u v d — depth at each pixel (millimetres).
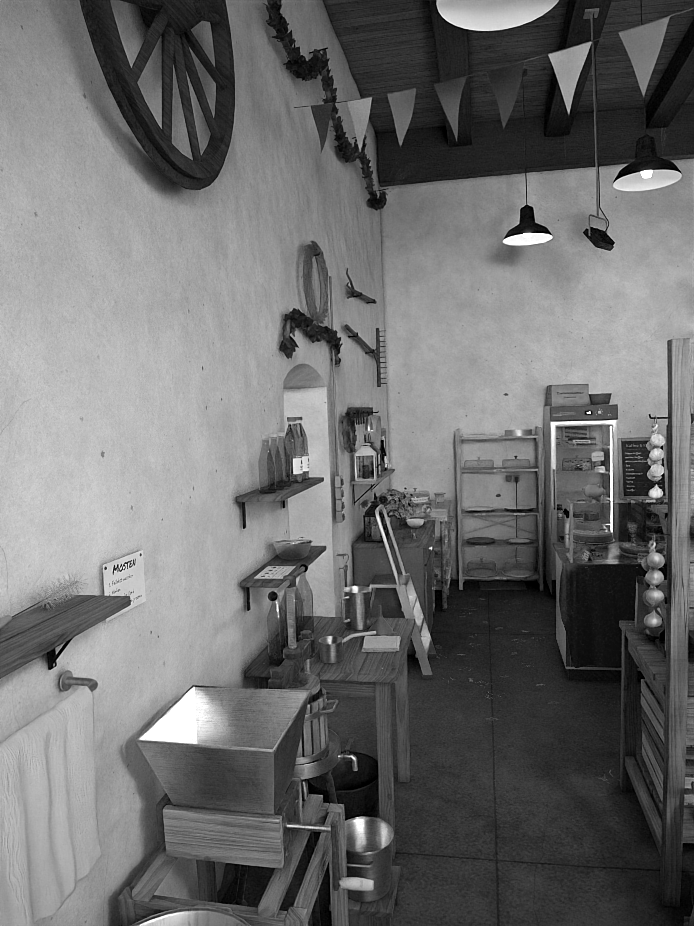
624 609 4221
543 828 2846
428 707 4092
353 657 2790
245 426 2812
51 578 1516
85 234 1675
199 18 1946
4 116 1379
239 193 2807
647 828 2802
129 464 1867
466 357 6878
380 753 2660
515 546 6594
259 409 2993
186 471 2236
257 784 1648
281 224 3377
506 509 6714
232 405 2667
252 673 2685
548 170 6579
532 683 4383
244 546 2769
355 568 5026
